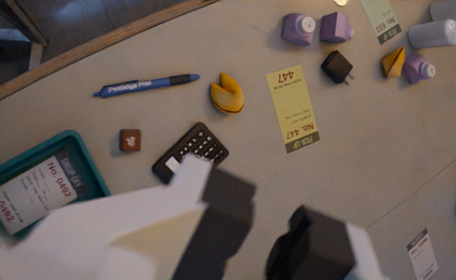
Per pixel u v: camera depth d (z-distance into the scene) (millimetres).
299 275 62
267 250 572
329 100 585
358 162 617
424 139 670
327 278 62
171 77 487
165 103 497
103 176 477
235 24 521
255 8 529
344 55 588
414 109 653
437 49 665
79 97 458
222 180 68
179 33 495
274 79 548
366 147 620
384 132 631
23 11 766
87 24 1284
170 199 55
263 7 533
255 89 540
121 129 479
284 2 543
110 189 482
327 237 66
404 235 676
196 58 506
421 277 710
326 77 580
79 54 452
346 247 65
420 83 654
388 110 630
